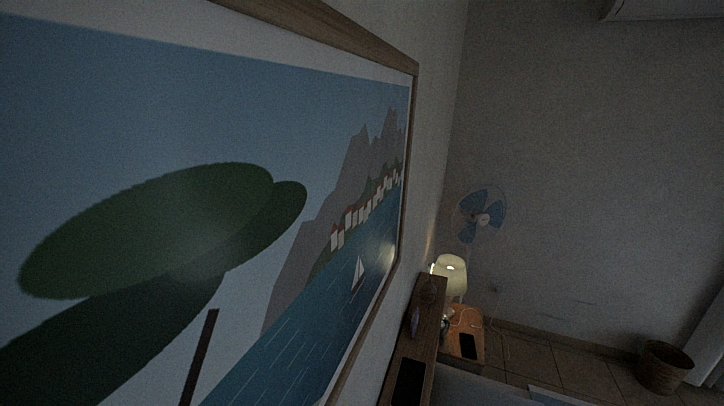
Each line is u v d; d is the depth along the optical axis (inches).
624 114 60.03
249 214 5.94
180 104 4.17
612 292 72.65
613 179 64.52
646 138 60.12
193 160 4.51
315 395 11.13
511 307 83.49
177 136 4.20
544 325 81.89
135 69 3.55
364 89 10.93
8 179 2.70
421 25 20.92
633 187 63.75
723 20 50.97
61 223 3.12
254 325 6.70
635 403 66.02
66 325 3.30
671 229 63.96
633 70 57.25
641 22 54.58
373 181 13.96
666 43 54.38
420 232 41.62
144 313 4.15
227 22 4.70
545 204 71.07
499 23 62.05
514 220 74.92
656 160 60.78
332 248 10.42
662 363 65.60
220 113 4.86
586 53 58.82
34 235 2.93
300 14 6.14
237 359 6.31
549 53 60.86
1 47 2.54
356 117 10.61
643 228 65.72
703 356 66.46
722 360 66.17
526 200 72.27
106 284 3.63
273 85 6.01
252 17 5.18
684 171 59.82
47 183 2.96
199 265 4.94
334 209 10.03
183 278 4.68
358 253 13.50
